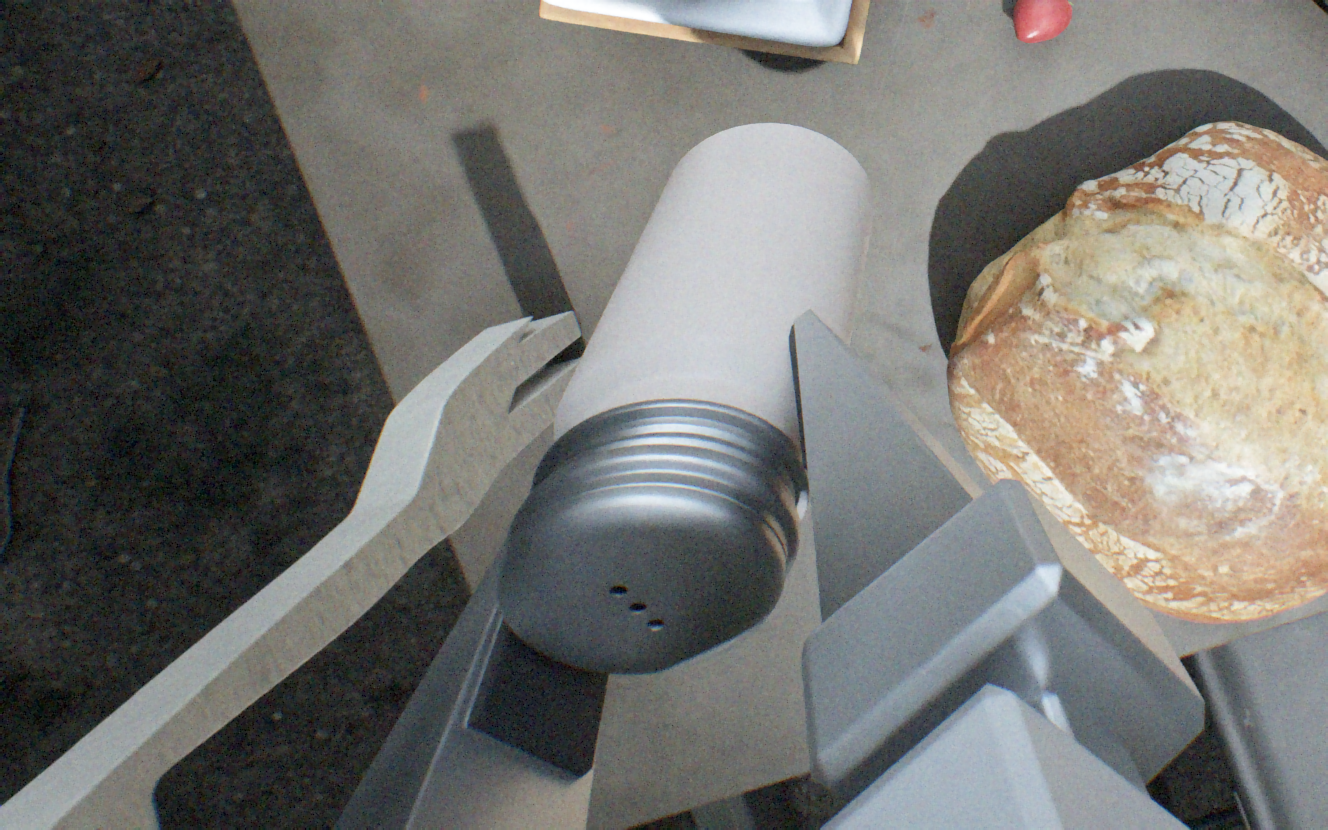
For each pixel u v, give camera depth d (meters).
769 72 0.287
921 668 0.052
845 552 0.068
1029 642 0.053
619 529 0.081
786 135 0.169
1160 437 0.197
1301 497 0.194
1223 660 0.669
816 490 0.078
